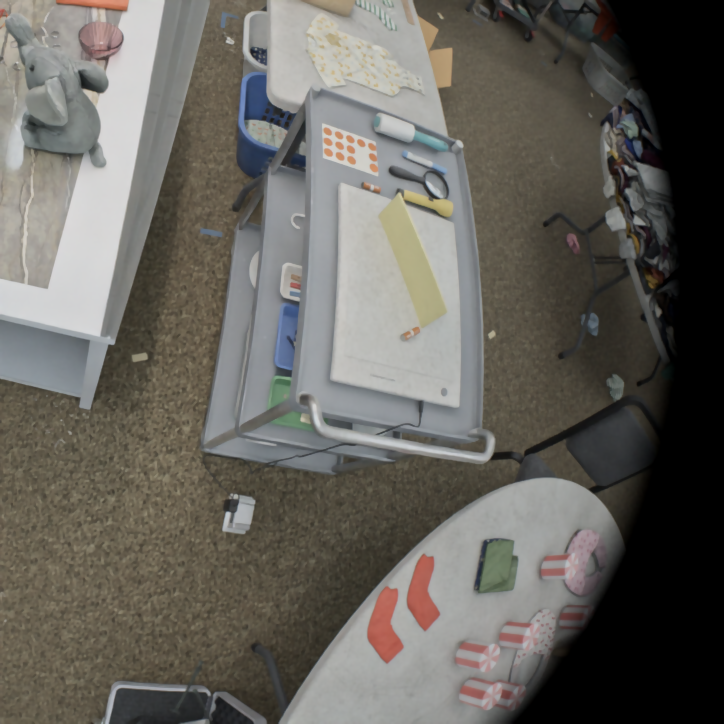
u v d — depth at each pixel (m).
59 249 1.083
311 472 1.700
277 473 1.703
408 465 1.691
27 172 1.146
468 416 0.921
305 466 1.565
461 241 1.070
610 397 1.727
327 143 1.154
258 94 2.061
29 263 1.071
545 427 1.704
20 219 1.106
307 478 1.693
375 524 1.620
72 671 1.473
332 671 0.840
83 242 1.089
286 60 1.394
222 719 1.284
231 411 1.633
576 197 2.164
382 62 1.414
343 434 0.834
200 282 1.949
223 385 1.663
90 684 1.455
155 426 1.768
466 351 0.973
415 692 0.794
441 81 2.154
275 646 1.481
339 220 1.066
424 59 1.444
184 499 1.680
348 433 0.834
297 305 1.337
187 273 1.961
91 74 1.022
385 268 1.018
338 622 1.497
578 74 2.631
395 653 0.835
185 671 1.464
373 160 1.141
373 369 0.943
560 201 2.144
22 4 1.346
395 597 0.885
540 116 2.380
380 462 1.241
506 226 2.066
